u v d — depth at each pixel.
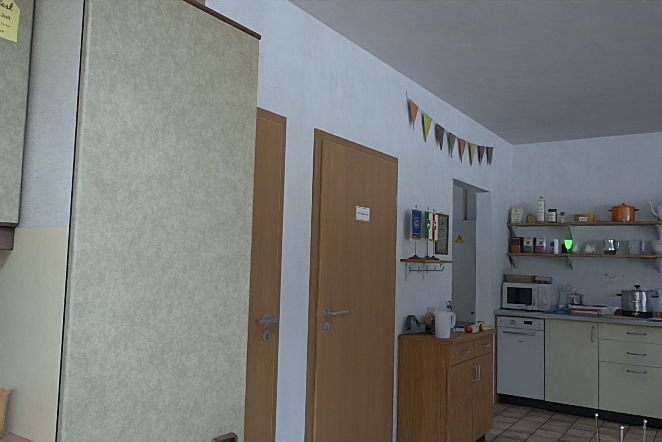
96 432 1.307
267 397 2.646
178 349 1.512
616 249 5.388
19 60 1.404
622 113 4.792
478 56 3.581
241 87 1.737
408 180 4.011
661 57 3.510
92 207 1.309
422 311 4.164
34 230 1.361
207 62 1.620
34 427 1.295
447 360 3.614
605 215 5.596
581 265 5.681
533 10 2.918
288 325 2.842
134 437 1.392
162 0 1.490
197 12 1.592
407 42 3.388
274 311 2.700
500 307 5.709
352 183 3.314
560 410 5.207
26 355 1.337
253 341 2.573
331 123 3.202
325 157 3.085
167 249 1.488
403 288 3.914
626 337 4.896
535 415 5.089
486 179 5.423
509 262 5.994
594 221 5.507
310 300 2.980
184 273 1.535
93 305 1.307
